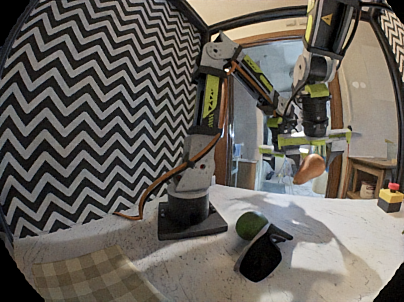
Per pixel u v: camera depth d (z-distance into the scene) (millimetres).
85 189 212
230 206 364
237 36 1319
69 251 116
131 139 315
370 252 91
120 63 264
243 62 306
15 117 88
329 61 184
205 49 268
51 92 146
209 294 109
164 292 106
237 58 302
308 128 253
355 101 780
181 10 405
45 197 137
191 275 139
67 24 130
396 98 191
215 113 279
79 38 165
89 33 180
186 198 247
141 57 313
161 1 325
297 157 298
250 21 458
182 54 459
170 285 118
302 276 115
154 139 381
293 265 140
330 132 247
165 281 124
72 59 167
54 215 146
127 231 216
